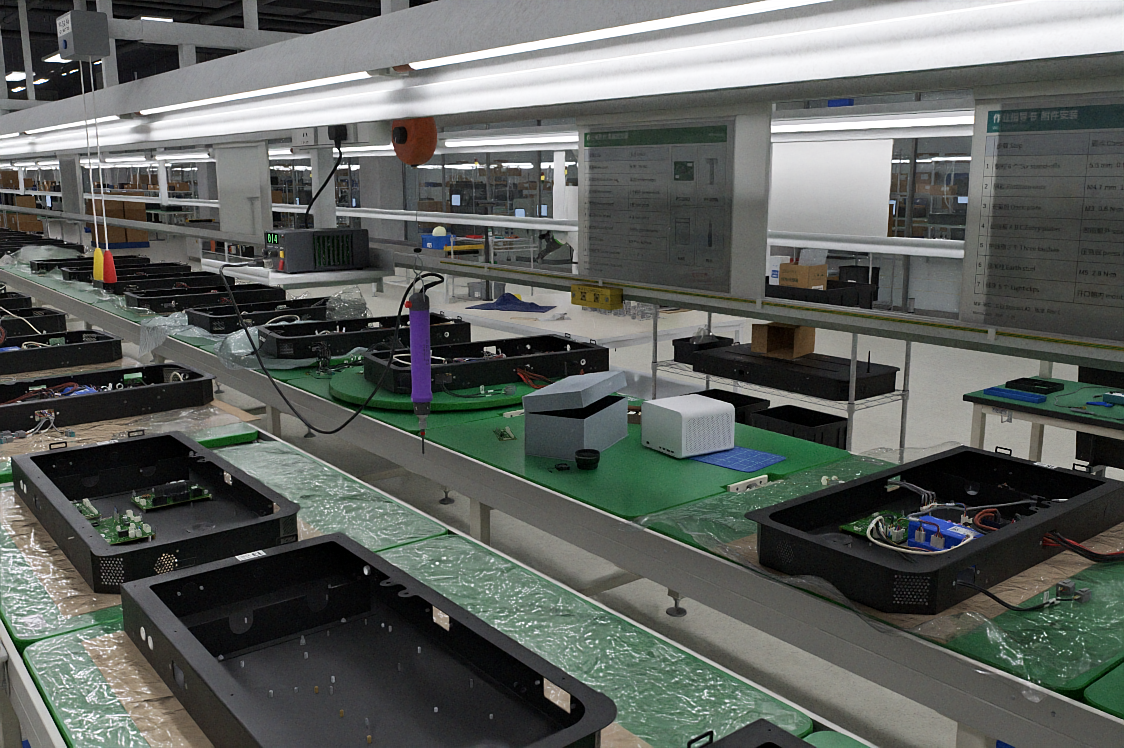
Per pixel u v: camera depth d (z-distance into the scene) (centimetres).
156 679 170.3
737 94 121.6
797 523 236.6
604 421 311.7
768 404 517.3
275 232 188.1
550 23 90.2
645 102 134.4
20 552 228.7
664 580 240.4
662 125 134.0
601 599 391.6
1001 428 653.7
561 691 166.1
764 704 162.5
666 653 179.9
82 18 185.1
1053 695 166.4
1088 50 65.3
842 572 202.1
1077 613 195.9
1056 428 653.4
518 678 163.6
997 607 198.0
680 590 236.3
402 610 194.2
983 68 96.9
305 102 159.7
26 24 828.3
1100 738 160.8
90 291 742.2
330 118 153.4
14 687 181.1
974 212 100.5
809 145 258.3
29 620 193.5
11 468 294.5
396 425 344.4
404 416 357.0
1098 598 202.9
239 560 196.9
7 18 1120.6
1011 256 98.1
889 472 254.1
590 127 145.9
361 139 190.2
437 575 215.1
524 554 438.2
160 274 774.3
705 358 500.9
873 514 247.0
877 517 229.5
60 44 192.6
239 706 142.7
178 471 279.0
